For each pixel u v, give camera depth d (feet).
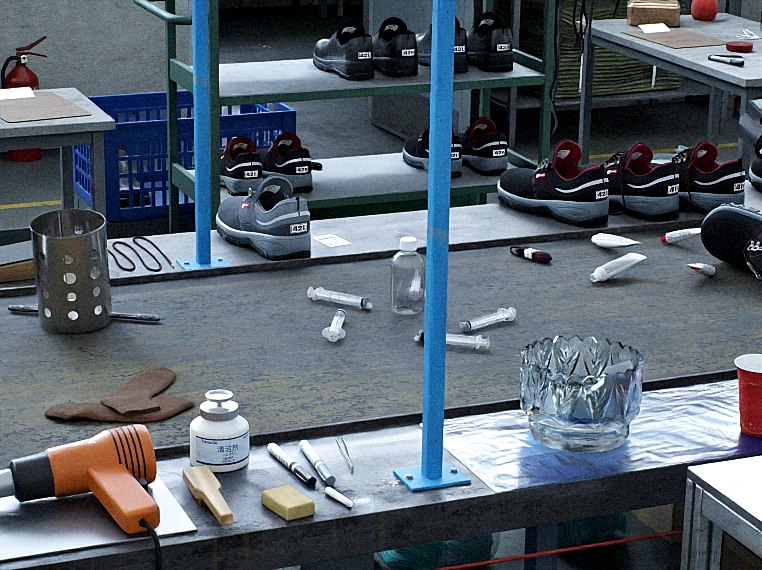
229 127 18.231
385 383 9.755
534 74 17.004
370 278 11.512
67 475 8.153
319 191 16.744
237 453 8.602
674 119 27.487
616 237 12.062
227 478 8.542
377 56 17.016
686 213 13.087
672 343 10.434
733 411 9.437
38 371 9.849
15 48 24.561
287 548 8.093
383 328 10.604
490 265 11.815
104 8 24.859
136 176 19.335
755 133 8.825
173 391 9.596
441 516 8.350
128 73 25.241
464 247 12.167
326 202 16.541
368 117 27.308
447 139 8.064
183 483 8.481
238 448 8.598
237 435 8.577
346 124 26.839
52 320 10.418
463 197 19.441
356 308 10.943
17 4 24.405
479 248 12.177
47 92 16.484
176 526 8.012
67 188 16.828
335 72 16.952
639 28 20.433
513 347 10.328
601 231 12.533
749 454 8.918
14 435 8.998
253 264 11.630
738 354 10.276
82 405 9.290
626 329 10.654
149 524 7.874
